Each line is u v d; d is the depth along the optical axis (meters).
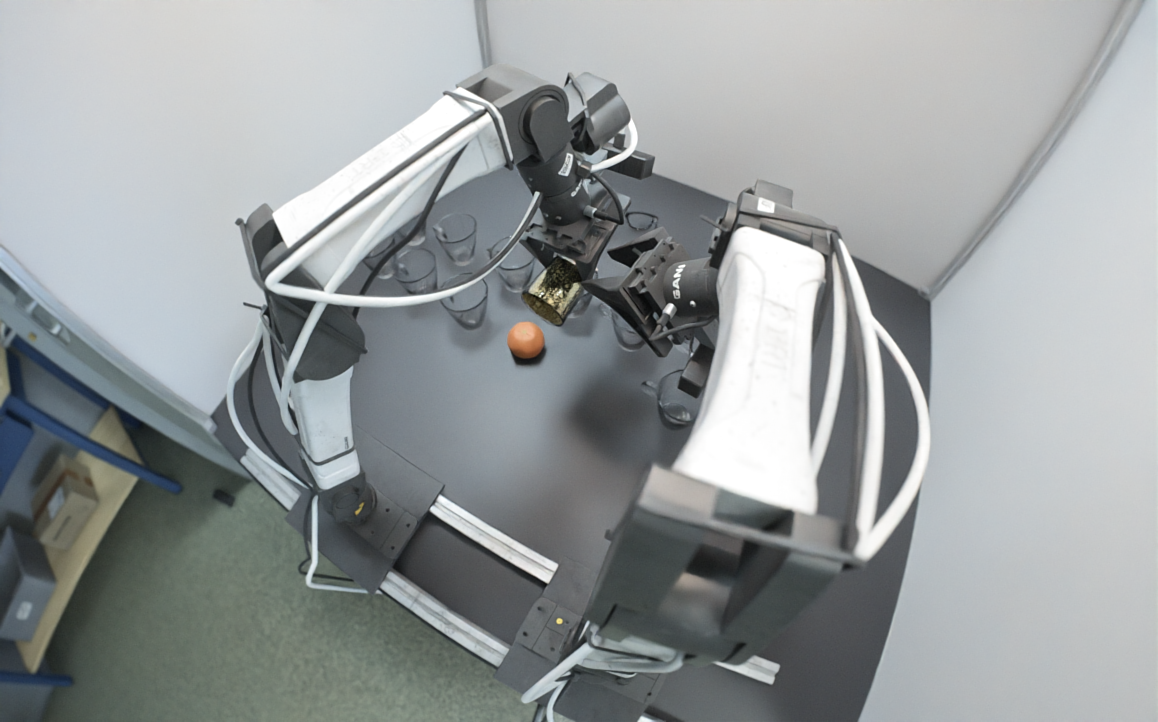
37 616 0.703
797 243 0.274
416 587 0.550
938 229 0.735
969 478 0.503
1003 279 0.571
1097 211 0.335
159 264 0.493
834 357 0.220
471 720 0.996
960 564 0.435
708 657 0.191
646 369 0.753
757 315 0.224
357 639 1.101
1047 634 0.234
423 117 0.299
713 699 0.479
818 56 0.625
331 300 0.268
